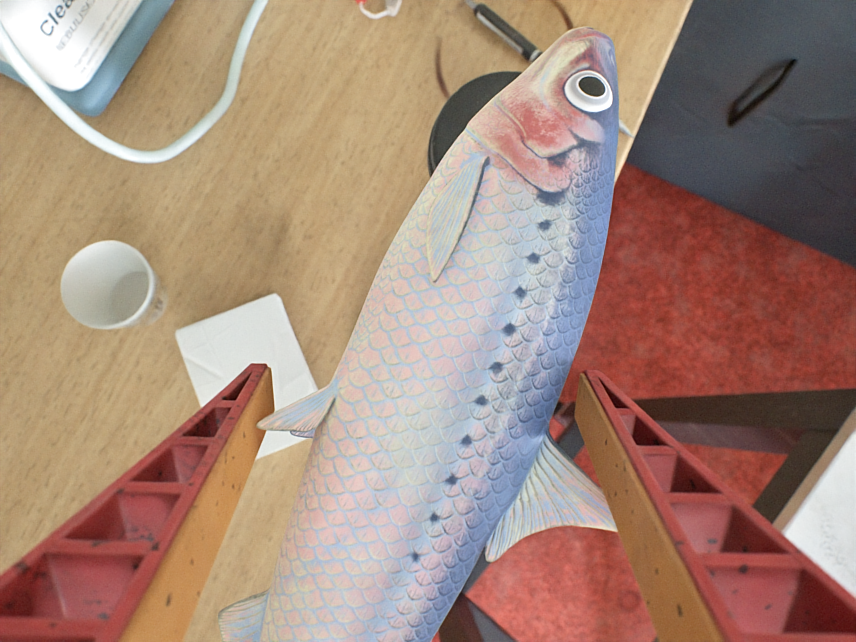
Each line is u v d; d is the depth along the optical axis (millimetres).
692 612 85
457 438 130
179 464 118
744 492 1226
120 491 103
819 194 1119
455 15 408
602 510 135
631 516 110
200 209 379
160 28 396
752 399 561
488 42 406
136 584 84
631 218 1301
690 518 104
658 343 1263
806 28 806
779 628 94
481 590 1173
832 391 464
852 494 403
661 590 96
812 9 776
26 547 345
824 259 1309
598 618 1176
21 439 354
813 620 89
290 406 136
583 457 1221
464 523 130
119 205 377
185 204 379
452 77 401
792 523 398
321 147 389
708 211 1312
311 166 387
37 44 311
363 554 127
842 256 1276
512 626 1166
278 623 128
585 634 1171
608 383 142
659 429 124
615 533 1202
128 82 389
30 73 275
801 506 401
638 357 1257
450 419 130
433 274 132
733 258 1299
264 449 346
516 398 134
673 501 103
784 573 90
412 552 128
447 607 131
